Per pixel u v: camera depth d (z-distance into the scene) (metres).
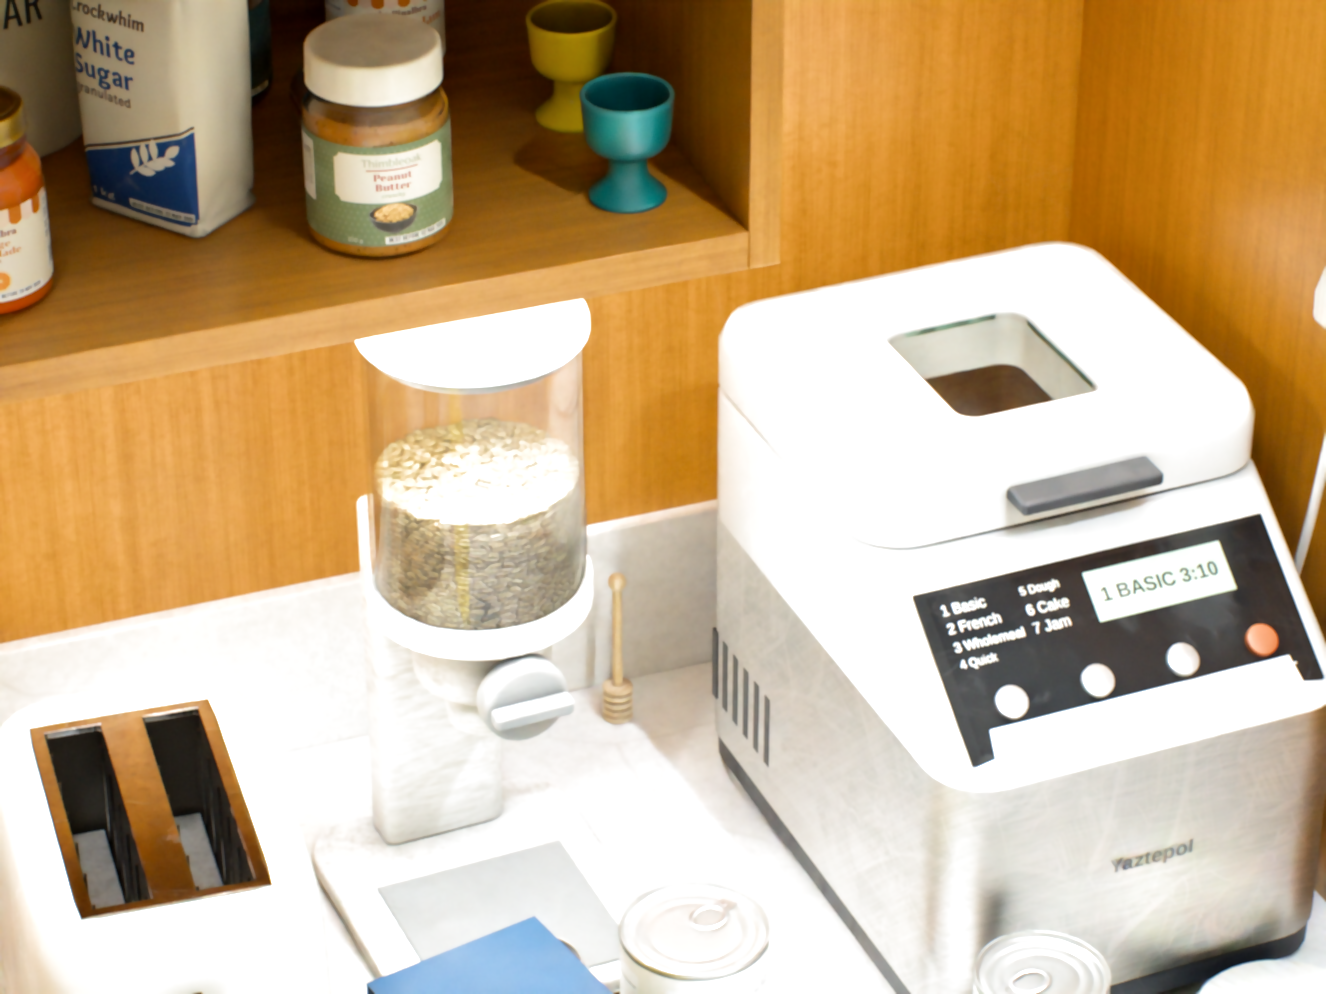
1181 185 2.272
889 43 2.317
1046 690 2.068
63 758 2.114
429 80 1.865
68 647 2.313
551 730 2.432
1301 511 2.204
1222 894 2.151
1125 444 2.108
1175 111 2.261
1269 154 2.157
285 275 1.889
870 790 2.141
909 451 2.085
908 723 2.067
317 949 1.986
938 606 2.072
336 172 1.876
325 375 2.294
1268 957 2.196
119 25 1.873
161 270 1.894
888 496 2.067
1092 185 2.392
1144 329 2.203
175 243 1.919
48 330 1.842
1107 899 2.116
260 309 1.859
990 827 2.055
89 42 1.891
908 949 2.137
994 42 2.344
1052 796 2.059
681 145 2.002
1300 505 2.204
